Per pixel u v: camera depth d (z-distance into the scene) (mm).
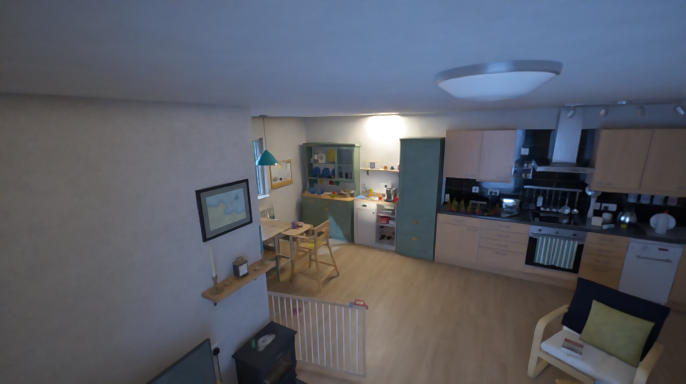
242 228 2215
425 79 996
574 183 3989
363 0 343
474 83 786
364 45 542
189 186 1793
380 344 2978
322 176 5864
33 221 1195
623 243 3431
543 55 661
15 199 1143
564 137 3741
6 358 1166
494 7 373
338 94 1443
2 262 1129
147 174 1569
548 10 387
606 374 2102
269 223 4498
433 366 2696
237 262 2109
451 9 376
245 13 375
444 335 3083
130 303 1559
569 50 618
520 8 378
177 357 1839
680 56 705
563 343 2376
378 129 5186
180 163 1727
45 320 1259
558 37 517
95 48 522
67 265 1307
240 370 2162
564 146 3762
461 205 4309
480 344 2948
